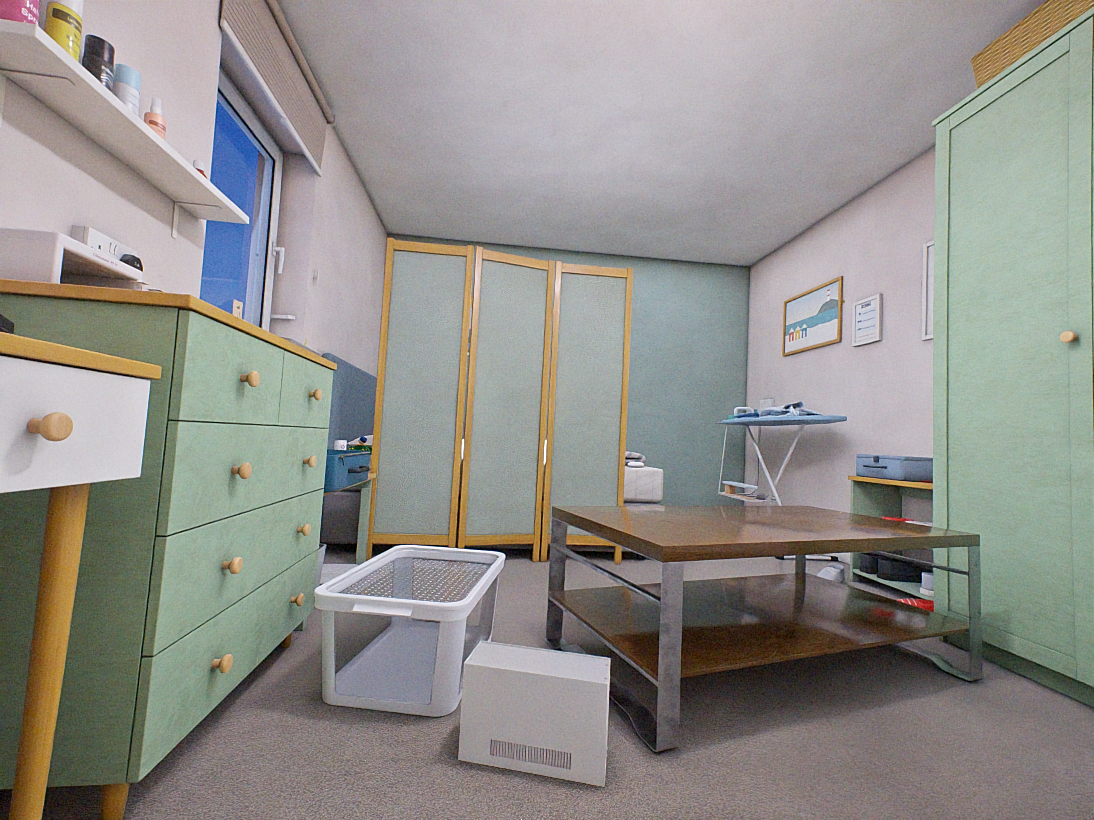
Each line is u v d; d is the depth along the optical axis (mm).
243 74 1938
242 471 985
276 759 978
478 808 875
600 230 3809
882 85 2205
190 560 873
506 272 2635
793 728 1183
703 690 1338
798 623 1439
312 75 2232
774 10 1858
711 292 4351
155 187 1352
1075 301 1450
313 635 1559
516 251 4189
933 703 1350
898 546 1380
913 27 1910
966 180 1813
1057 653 1446
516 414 2621
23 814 647
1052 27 1651
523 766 974
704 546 1116
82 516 686
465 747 998
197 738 1033
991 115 1741
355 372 3088
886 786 1000
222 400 942
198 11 1503
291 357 1247
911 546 1402
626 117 2487
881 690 1404
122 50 1221
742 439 4302
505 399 2603
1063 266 1492
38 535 786
